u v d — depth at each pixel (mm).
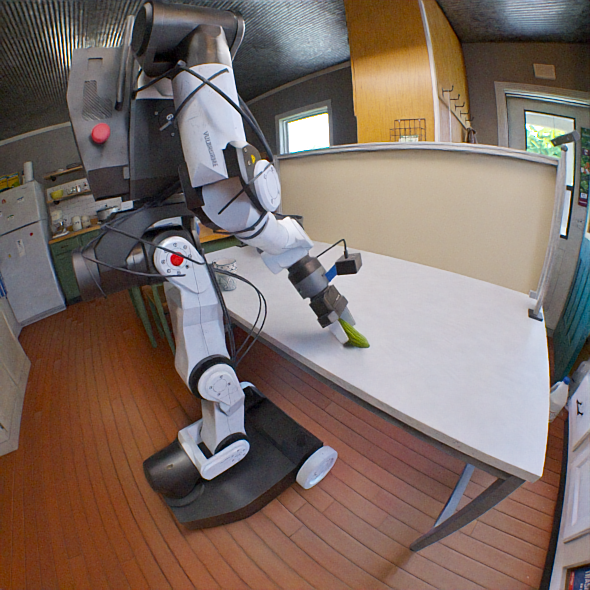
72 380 1359
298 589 451
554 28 480
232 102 226
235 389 661
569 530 241
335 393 1356
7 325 1176
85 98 240
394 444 1008
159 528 625
